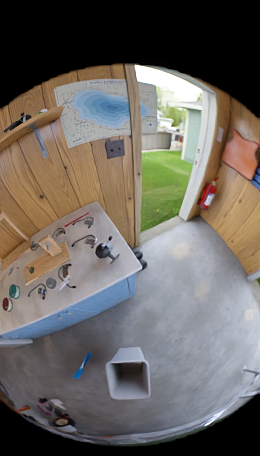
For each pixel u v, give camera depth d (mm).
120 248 568
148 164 2858
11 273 549
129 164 638
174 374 805
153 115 351
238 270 1279
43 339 1063
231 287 1190
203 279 1303
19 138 187
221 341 889
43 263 542
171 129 4603
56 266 535
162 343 1023
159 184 2248
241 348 725
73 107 193
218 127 407
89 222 656
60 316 552
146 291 1313
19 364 777
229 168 825
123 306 1255
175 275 1367
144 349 1011
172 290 1289
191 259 1442
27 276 513
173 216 1801
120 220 1053
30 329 580
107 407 581
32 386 591
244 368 478
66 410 437
